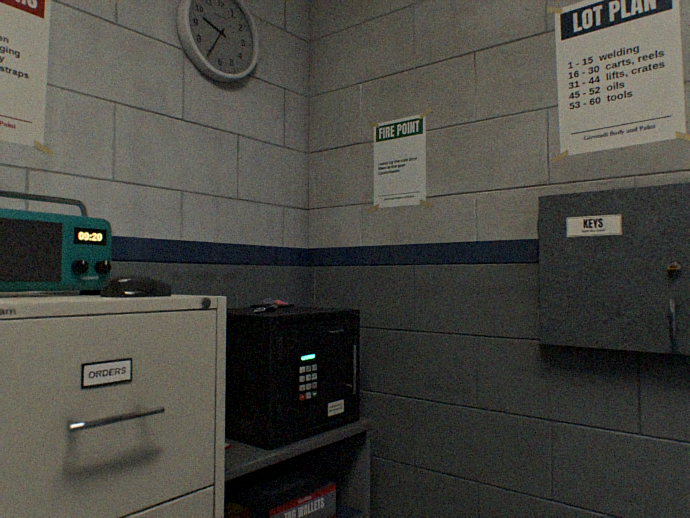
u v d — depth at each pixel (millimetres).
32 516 767
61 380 802
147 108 1594
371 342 1914
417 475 1781
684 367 1329
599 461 1441
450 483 1707
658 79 1382
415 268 1813
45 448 783
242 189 1869
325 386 1553
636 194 1330
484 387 1647
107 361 855
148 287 989
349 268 1986
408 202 1835
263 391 1396
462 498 1681
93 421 795
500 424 1613
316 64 2124
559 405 1509
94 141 1468
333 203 2044
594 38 1482
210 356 1011
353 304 1969
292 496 1539
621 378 1415
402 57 1871
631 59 1423
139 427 897
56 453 794
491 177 1655
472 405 1670
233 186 1838
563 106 1527
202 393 995
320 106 2100
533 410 1553
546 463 1526
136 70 1569
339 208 2024
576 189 1500
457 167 1727
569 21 1524
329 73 2077
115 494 862
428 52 1807
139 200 1567
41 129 1362
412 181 1828
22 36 1332
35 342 775
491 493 1623
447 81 1760
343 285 2001
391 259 1873
